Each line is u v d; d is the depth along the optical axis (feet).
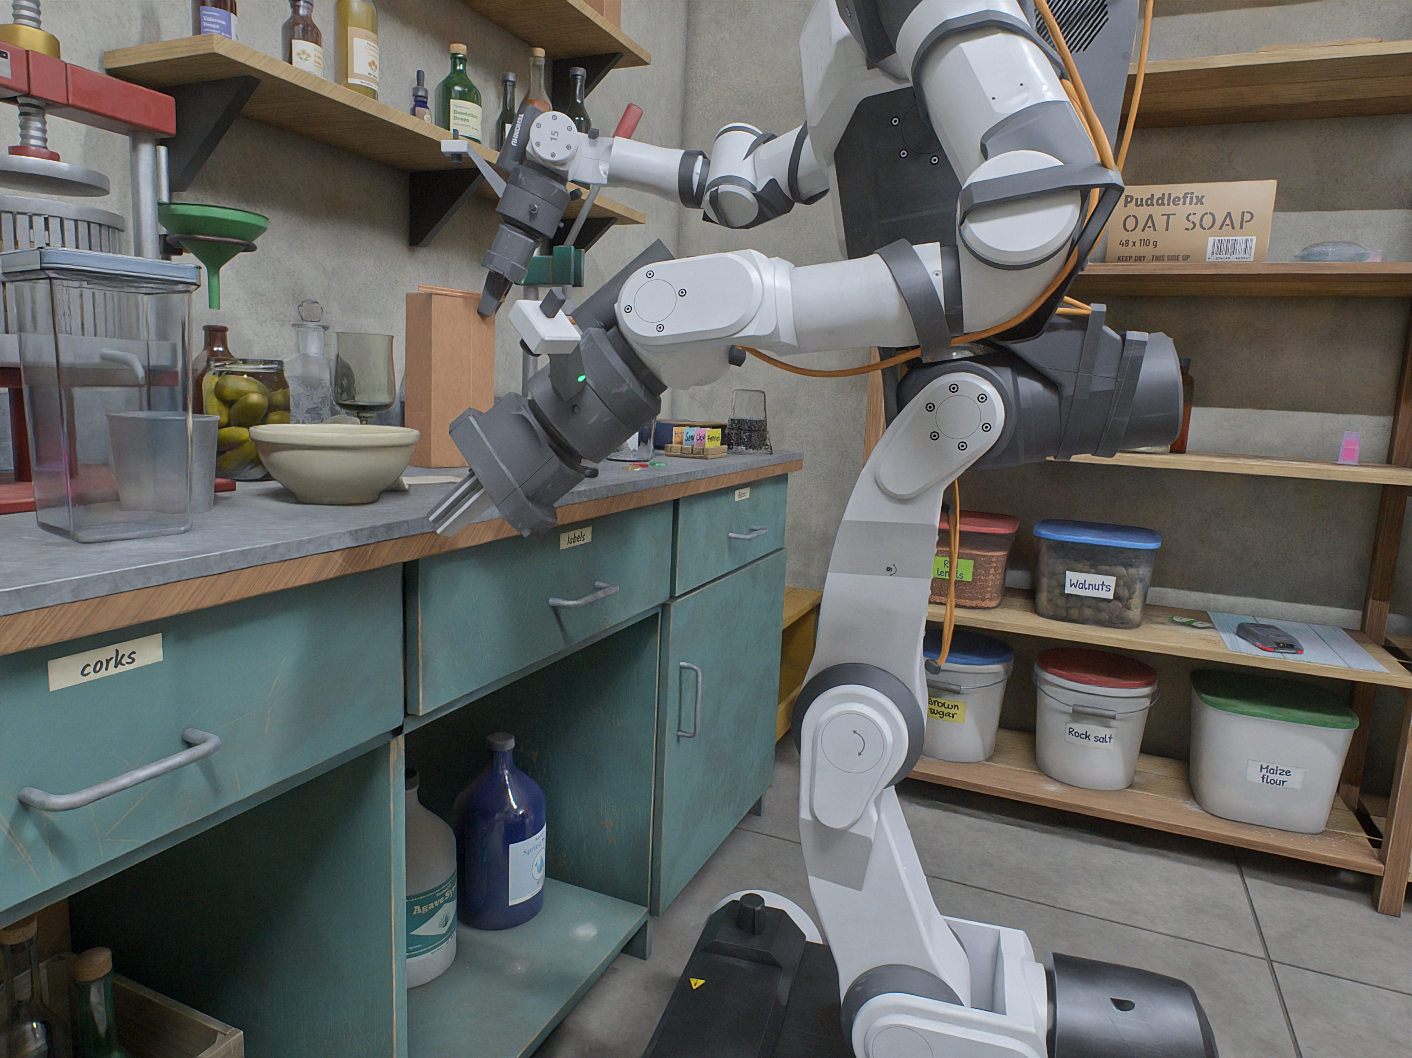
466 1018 3.993
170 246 3.624
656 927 5.269
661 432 5.856
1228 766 6.188
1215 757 6.241
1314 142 6.464
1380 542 6.475
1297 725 5.957
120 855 1.992
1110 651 7.436
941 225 2.701
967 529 6.655
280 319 4.464
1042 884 5.923
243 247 3.576
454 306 4.051
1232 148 6.671
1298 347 6.655
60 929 3.693
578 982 4.270
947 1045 3.045
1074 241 2.159
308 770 2.553
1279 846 5.928
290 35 3.862
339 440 2.692
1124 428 2.789
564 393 2.174
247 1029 3.332
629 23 7.297
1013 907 5.640
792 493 8.388
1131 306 7.069
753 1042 3.518
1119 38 2.520
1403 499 6.388
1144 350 2.679
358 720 2.637
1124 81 2.531
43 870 1.838
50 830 1.843
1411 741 5.556
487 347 4.232
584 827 5.014
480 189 5.554
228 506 2.732
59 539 2.122
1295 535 6.806
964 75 2.044
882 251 2.094
